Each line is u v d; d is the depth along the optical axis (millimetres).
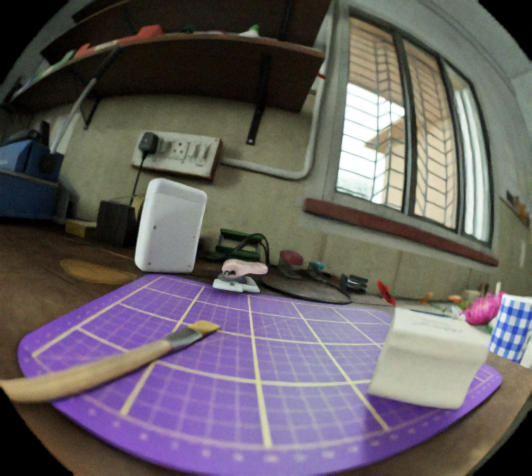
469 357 53
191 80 475
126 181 544
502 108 799
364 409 71
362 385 92
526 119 847
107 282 158
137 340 92
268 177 591
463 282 690
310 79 422
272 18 476
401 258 642
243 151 582
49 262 134
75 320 79
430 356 64
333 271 615
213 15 462
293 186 599
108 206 311
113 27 388
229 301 202
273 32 549
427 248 653
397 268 641
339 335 164
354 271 623
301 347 134
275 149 592
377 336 168
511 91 899
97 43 447
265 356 114
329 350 134
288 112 594
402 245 639
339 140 609
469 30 699
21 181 168
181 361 89
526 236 816
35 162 196
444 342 63
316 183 603
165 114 553
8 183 132
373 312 251
